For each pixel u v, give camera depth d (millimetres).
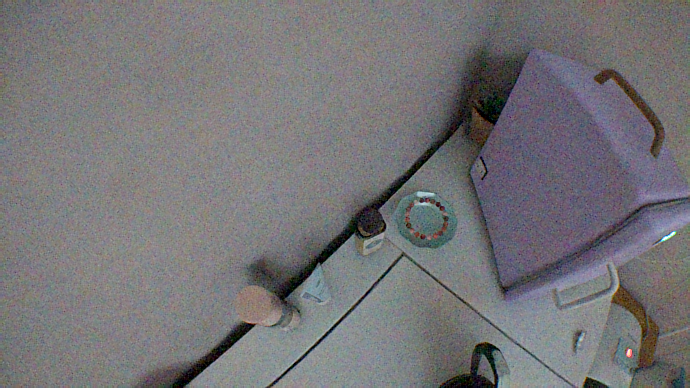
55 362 69
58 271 71
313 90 166
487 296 318
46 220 59
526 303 306
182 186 128
